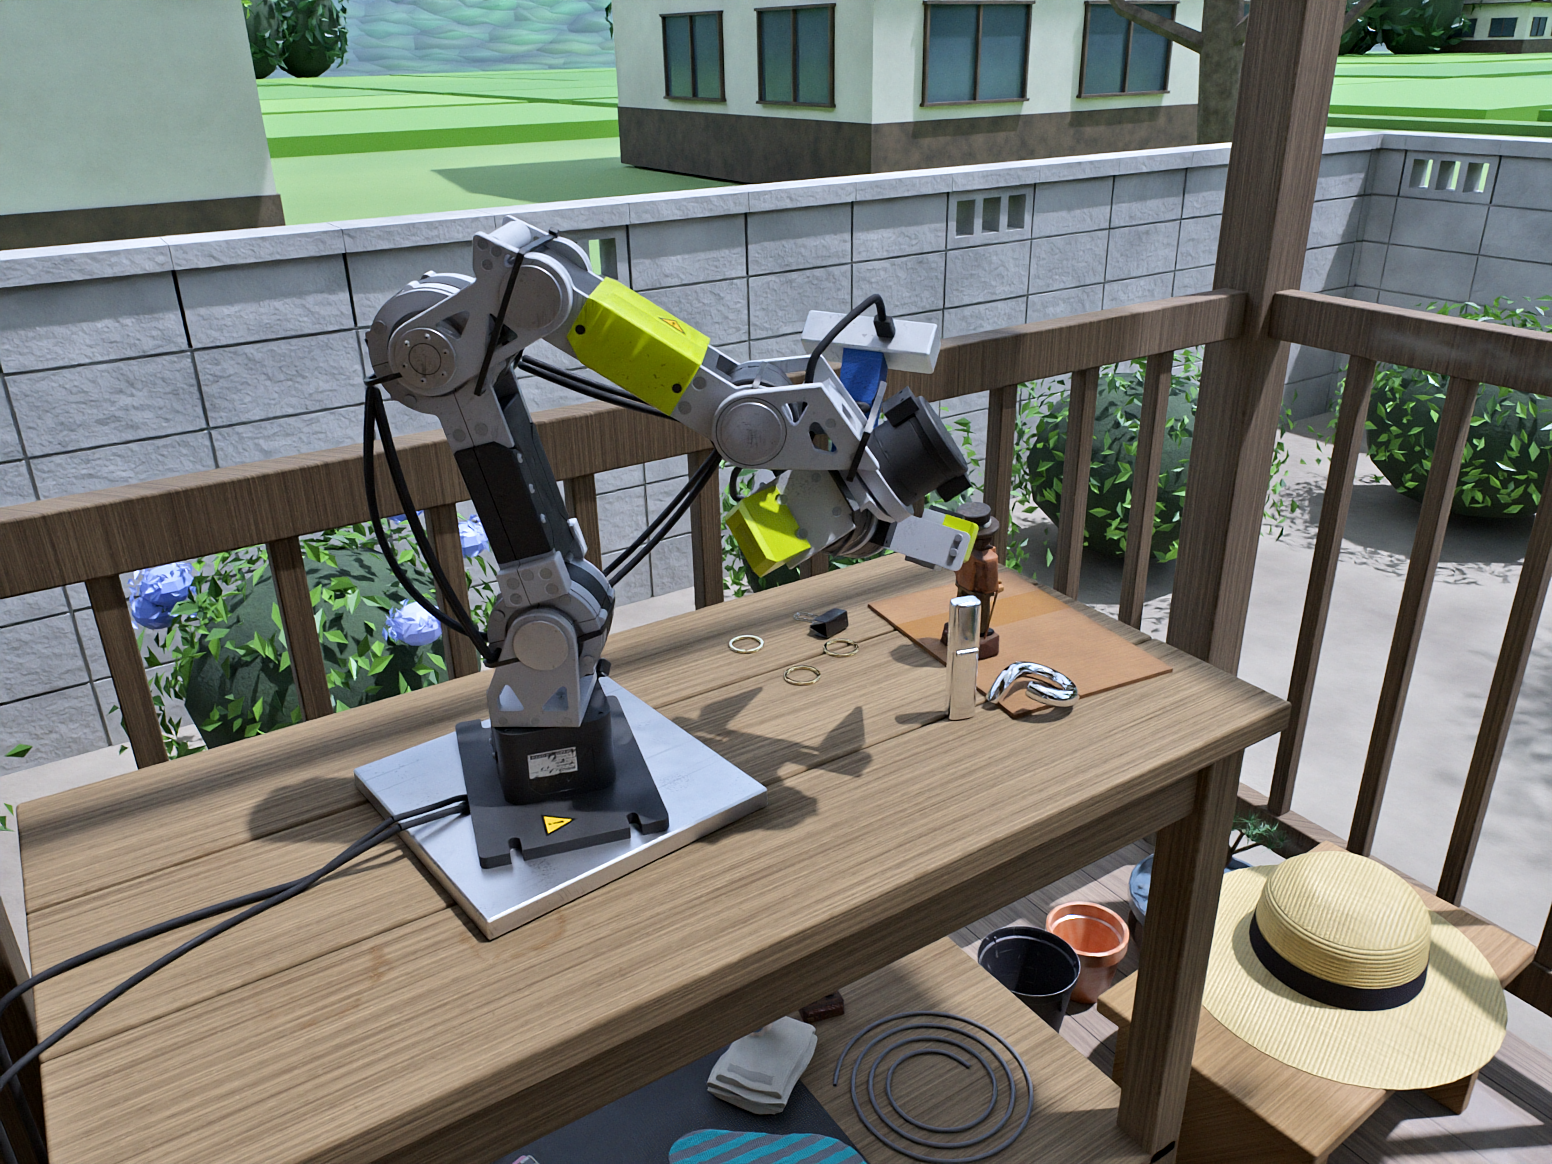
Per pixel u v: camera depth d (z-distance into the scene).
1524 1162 1.378
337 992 0.697
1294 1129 1.142
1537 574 1.341
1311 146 1.473
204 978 0.709
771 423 0.709
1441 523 1.430
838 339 0.793
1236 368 1.579
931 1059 1.279
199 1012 0.684
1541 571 1.336
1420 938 1.247
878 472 0.732
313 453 0.987
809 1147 1.174
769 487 0.745
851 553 0.804
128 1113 0.620
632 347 0.701
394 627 2.464
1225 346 1.585
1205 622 1.726
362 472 0.987
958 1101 1.228
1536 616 1.365
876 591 1.191
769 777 0.892
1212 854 1.029
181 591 2.659
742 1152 1.168
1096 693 0.995
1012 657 1.050
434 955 0.724
